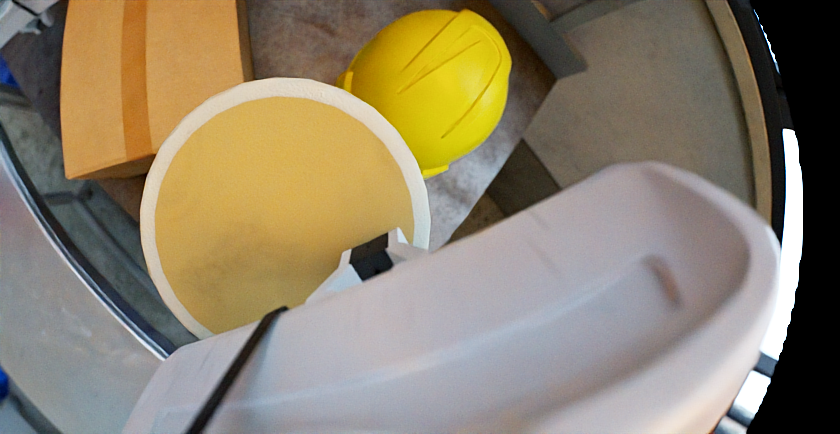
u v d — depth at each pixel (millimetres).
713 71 212
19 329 324
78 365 358
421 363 56
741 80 147
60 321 346
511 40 469
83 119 236
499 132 482
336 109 146
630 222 50
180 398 80
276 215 146
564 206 69
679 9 201
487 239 77
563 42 409
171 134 135
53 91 335
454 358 54
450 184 474
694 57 234
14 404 837
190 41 253
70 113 231
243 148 140
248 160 141
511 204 1328
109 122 244
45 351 341
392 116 314
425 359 56
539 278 56
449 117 298
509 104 480
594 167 679
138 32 238
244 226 144
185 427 69
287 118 142
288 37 405
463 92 286
